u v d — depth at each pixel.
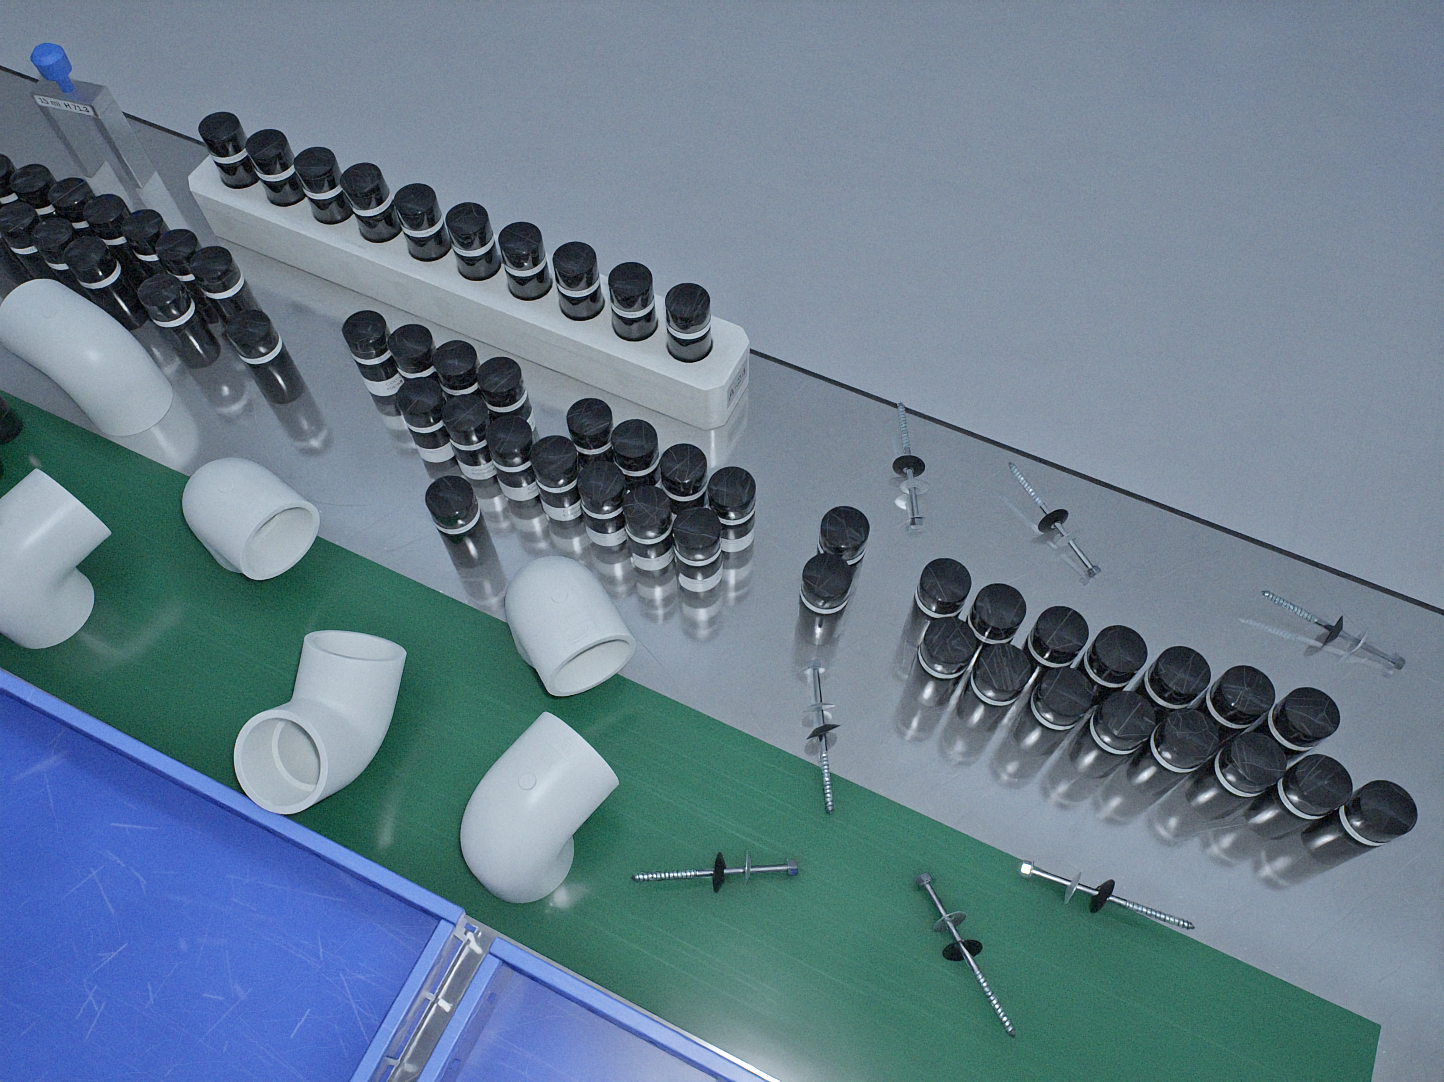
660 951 0.624
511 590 0.659
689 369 0.757
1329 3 2.261
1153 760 0.630
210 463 0.694
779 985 0.614
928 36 2.224
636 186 2.033
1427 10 2.248
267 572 0.695
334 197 0.809
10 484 0.776
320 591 0.733
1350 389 1.801
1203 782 0.638
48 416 0.803
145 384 0.776
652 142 2.088
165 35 2.248
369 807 0.664
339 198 0.811
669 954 0.623
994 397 1.800
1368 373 1.816
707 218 1.994
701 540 0.670
